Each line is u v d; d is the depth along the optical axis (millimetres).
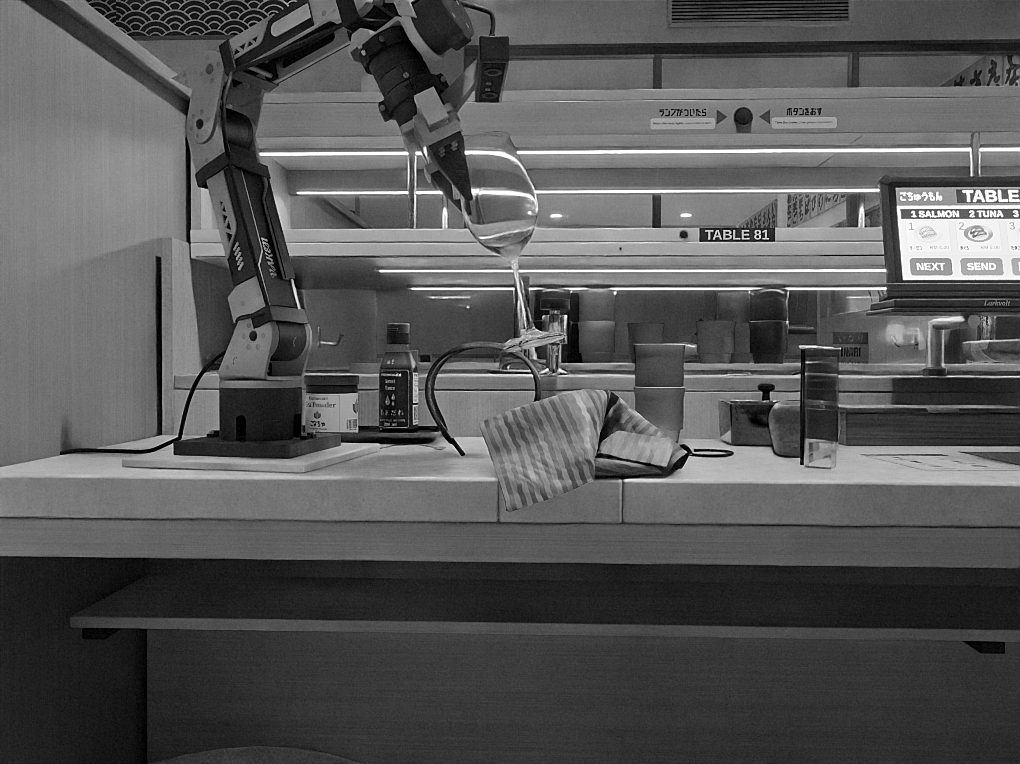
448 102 879
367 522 830
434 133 816
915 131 1349
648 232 1319
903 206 1167
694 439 1235
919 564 810
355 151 1455
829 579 1198
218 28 4125
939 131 1348
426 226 4115
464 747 1223
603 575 1210
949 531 808
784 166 1827
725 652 1206
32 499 841
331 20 888
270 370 1004
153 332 1289
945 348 2033
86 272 1098
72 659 1069
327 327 2340
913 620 1028
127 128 1206
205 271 1414
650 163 1803
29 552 843
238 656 1233
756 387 1258
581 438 820
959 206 1165
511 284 1796
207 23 4127
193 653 1235
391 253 1335
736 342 1622
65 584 1052
